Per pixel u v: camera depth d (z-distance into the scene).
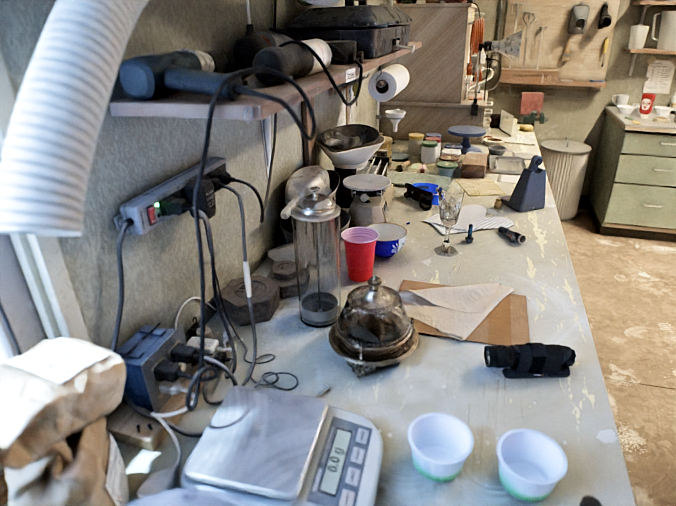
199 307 1.021
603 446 0.725
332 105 1.729
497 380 0.867
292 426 0.682
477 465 0.704
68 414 0.518
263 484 0.597
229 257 1.124
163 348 0.772
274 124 1.195
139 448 0.744
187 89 0.674
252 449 0.646
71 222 0.459
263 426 0.683
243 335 1.008
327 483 0.626
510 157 2.129
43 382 0.505
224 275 1.111
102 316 0.743
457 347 0.956
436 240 1.402
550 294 1.124
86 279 0.702
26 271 0.620
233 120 1.064
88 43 0.469
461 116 2.353
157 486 0.643
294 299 1.130
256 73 0.772
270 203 1.312
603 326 2.514
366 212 1.426
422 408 0.811
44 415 0.487
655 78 3.476
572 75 3.627
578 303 1.086
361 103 2.121
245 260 0.869
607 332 2.466
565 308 1.070
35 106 0.439
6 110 0.542
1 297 0.601
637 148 3.141
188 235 0.949
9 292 0.611
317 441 0.683
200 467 0.621
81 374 0.548
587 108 3.715
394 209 1.626
